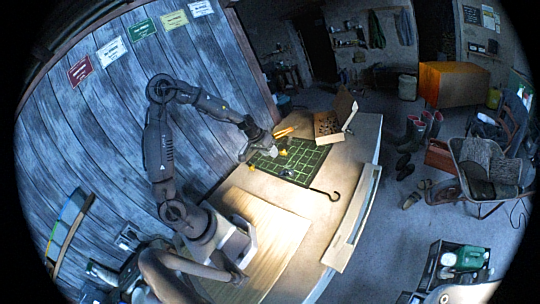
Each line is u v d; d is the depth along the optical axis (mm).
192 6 548
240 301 294
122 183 464
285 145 890
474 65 686
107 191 394
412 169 1092
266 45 3837
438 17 1608
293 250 405
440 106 1178
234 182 802
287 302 277
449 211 631
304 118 1060
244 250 414
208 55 722
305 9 2486
